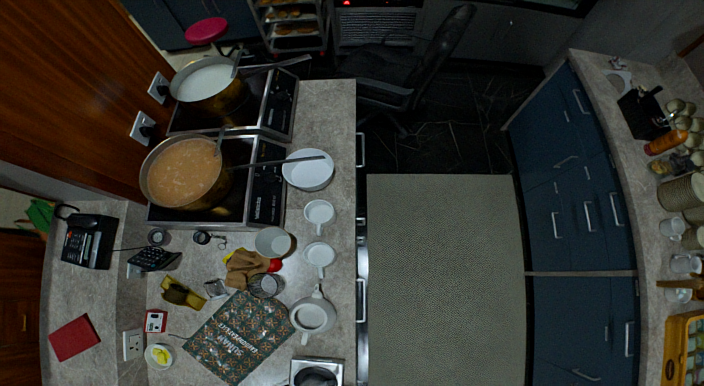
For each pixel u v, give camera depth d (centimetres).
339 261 84.8
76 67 50.9
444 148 201.6
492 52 205.4
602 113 100.9
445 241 180.9
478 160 198.4
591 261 112.6
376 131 206.7
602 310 100.7
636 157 94.0
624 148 95.3
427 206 188.2
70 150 53.8
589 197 115.9
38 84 42.0
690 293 71.2
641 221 85.8
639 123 91.7
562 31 169.7
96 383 59.3
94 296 68.0
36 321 148.6
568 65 118.6
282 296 81.8
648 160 93.6
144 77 77.1
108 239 70.5
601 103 102.3
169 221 75.6
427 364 157.0
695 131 89.3
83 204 77.3
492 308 166.6
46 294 67.7
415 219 185.8
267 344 77.1
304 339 71.0
